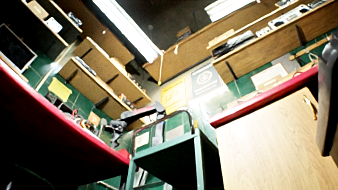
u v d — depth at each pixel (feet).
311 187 1.451
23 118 2.670
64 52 6.129
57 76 5.498
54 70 5.473
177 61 7.768
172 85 7.945
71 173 3.900
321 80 0.698
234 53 5.269
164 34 9.451
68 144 3.064
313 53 4.424
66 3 6.074
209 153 3.003
